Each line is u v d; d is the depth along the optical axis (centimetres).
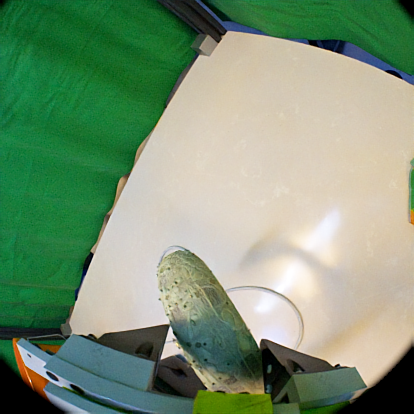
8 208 40.5
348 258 24.7
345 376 7.4
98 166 52.1
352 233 25.2
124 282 50.8
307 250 28.5
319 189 29.3
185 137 47.4
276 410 5.8
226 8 40.1
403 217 21.0
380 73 25.0
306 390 6.9
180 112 50.1
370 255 22.9
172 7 38.8
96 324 56.5
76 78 37.7
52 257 56.9
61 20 30.4
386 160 23.7
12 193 40.7
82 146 46.1
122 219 55.5
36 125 37.5
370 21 19.3
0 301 46.6
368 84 26.3
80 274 65.3
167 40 45.8
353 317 21.9
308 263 28.0
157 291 43.7
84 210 55.9
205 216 40.3
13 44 25.9
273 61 37.7
